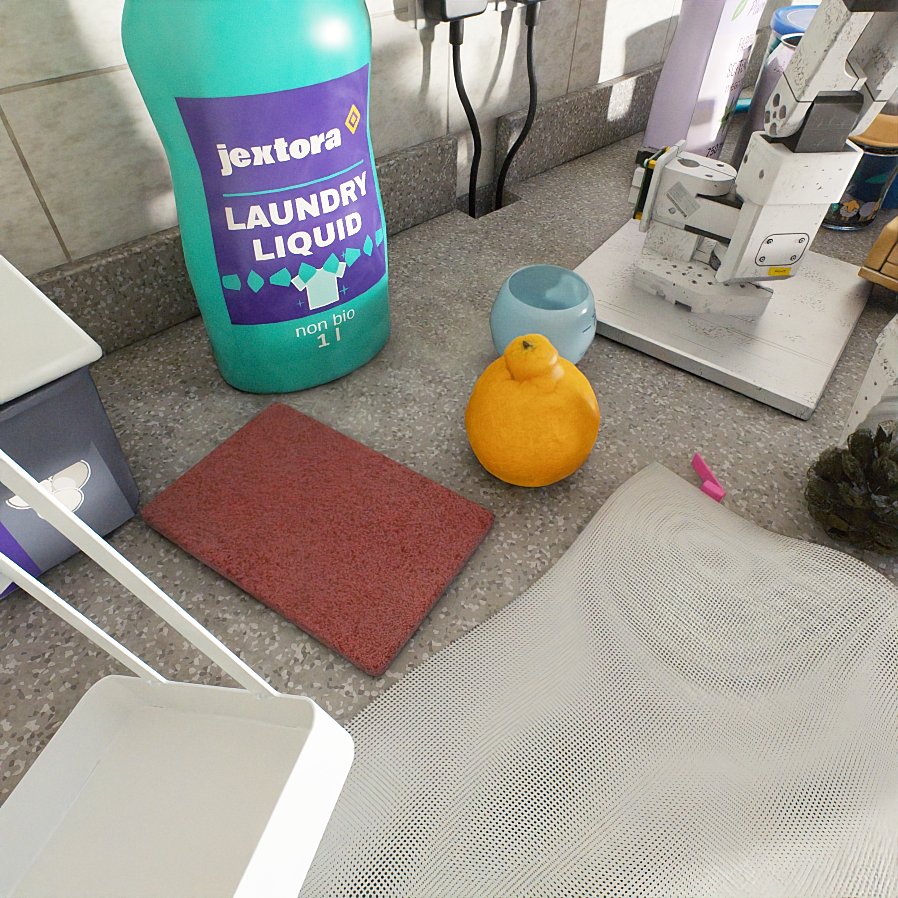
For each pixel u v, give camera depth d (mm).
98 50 324
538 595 296
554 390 299
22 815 220
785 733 259
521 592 300
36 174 335
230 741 221
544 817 234
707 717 261
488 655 277
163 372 398
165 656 273
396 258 496
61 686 263
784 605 288
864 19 290
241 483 326
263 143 282
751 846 230
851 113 336
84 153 345
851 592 296
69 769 234
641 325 423
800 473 356
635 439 370
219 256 314
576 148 622
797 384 386
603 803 239
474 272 486
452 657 276
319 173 305
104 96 337
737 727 259
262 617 287
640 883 221
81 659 271
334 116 294
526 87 545
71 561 304
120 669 269
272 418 359
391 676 270
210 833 196
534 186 588
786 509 338
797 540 325
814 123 338
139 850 203
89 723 242
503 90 529
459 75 464
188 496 320
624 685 269
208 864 188
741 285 433
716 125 549
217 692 213
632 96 637
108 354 408
